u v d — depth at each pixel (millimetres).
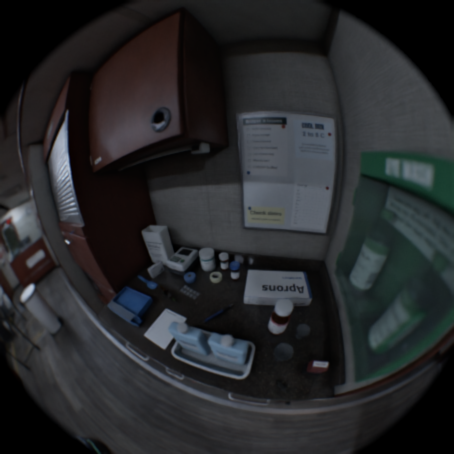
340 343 264
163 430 305
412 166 60
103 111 261
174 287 629
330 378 209
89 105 254
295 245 635
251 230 673
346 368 187
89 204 427
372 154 143
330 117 328
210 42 207
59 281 1667
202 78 256
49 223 588
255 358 333
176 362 324
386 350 62
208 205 681
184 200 711
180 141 301
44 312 675
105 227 519
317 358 285
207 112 326
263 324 440
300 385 224
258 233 669
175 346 354
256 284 554
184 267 669
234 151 529
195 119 282
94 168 391
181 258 708
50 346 515
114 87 209
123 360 836
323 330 366
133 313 468
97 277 618
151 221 807
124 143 304
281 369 285
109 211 531
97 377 556
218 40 225
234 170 568
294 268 670
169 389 681
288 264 670
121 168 478
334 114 322
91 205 437
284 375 266
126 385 609
